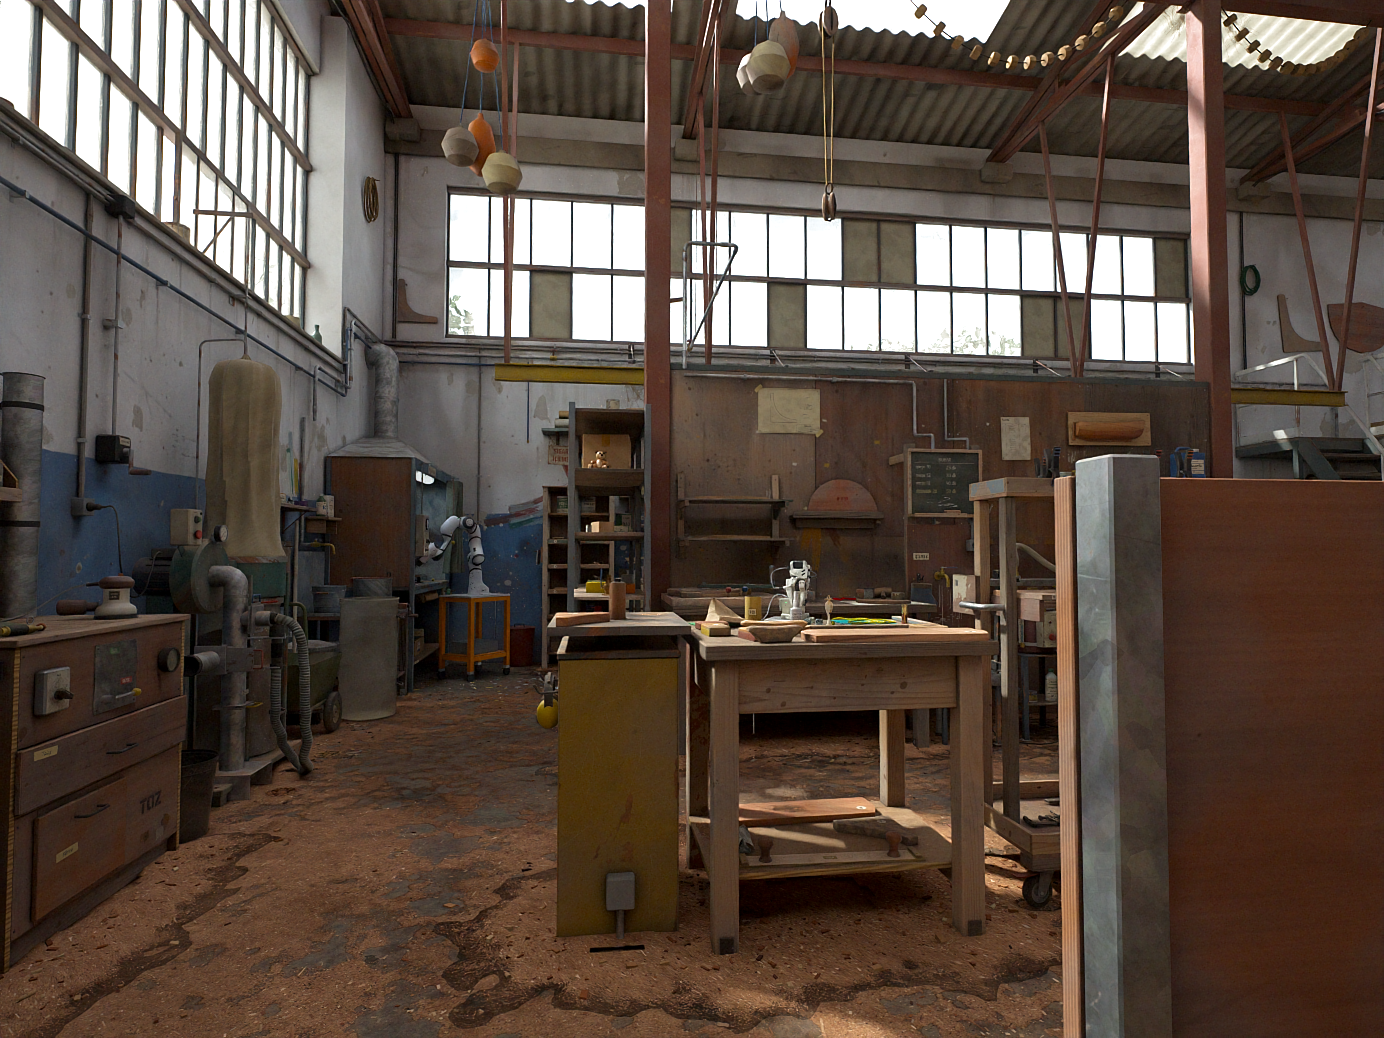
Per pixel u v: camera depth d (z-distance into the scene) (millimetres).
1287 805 507
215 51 4842
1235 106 7869
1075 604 491
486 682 6456
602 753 2177
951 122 8164
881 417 5061
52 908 2103
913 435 5087
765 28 6969
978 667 2183
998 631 2859
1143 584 460
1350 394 9073
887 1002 1860
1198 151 5502
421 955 2075
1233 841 500
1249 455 8644
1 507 2630
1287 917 504
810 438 4989
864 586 5000
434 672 6995
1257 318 8940
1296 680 511
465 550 7618
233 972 1991
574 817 2160
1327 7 5636
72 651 2201
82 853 2225
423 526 6066
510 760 4028
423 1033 1738
